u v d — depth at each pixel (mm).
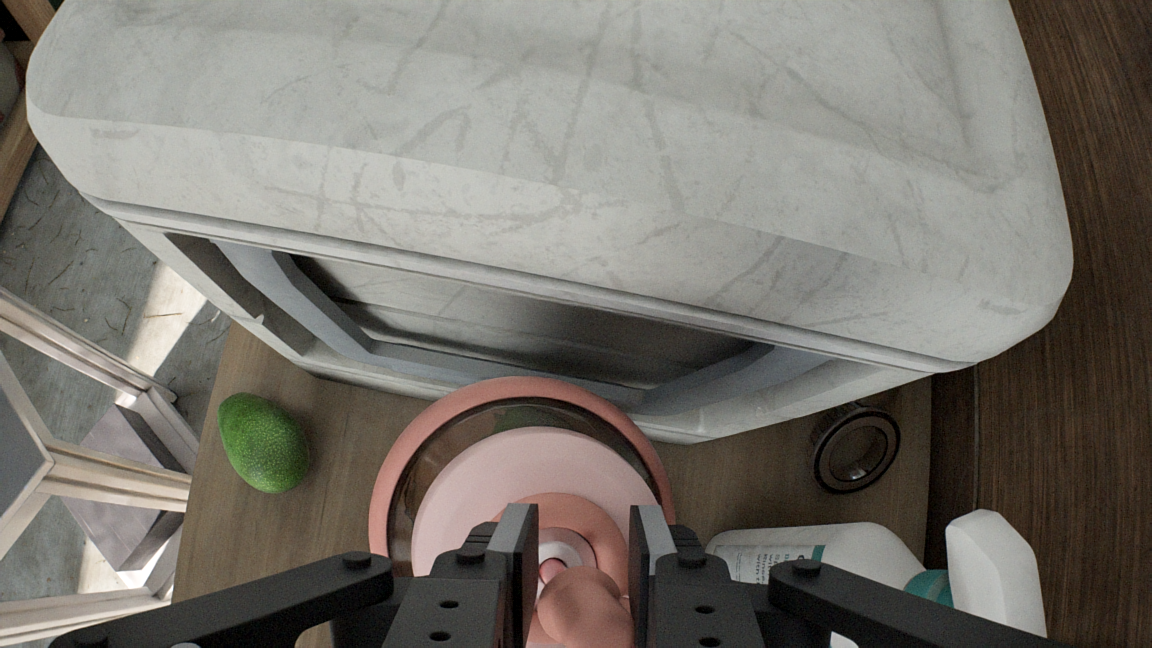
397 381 416
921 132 172
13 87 1185
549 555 170
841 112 170
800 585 94
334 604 90
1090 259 378
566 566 171
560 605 133
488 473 178
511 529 128
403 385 420
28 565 1032
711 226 154
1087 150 385
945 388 544
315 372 436
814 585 94
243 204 166
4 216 1235
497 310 290
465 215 159
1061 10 408
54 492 489
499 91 150
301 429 434
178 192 163
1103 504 328
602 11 163
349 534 447
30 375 1148
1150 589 271
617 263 171
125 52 141
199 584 417
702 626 72
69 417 1143
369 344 342
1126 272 340
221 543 429
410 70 149
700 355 308
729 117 158
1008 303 162
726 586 84
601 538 169
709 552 464
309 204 162
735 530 467
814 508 501
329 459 461
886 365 216
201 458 445
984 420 479
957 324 172
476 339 347
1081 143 392
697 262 164
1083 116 389
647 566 114
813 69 168
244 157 147
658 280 176
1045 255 163
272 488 406
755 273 165
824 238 155
